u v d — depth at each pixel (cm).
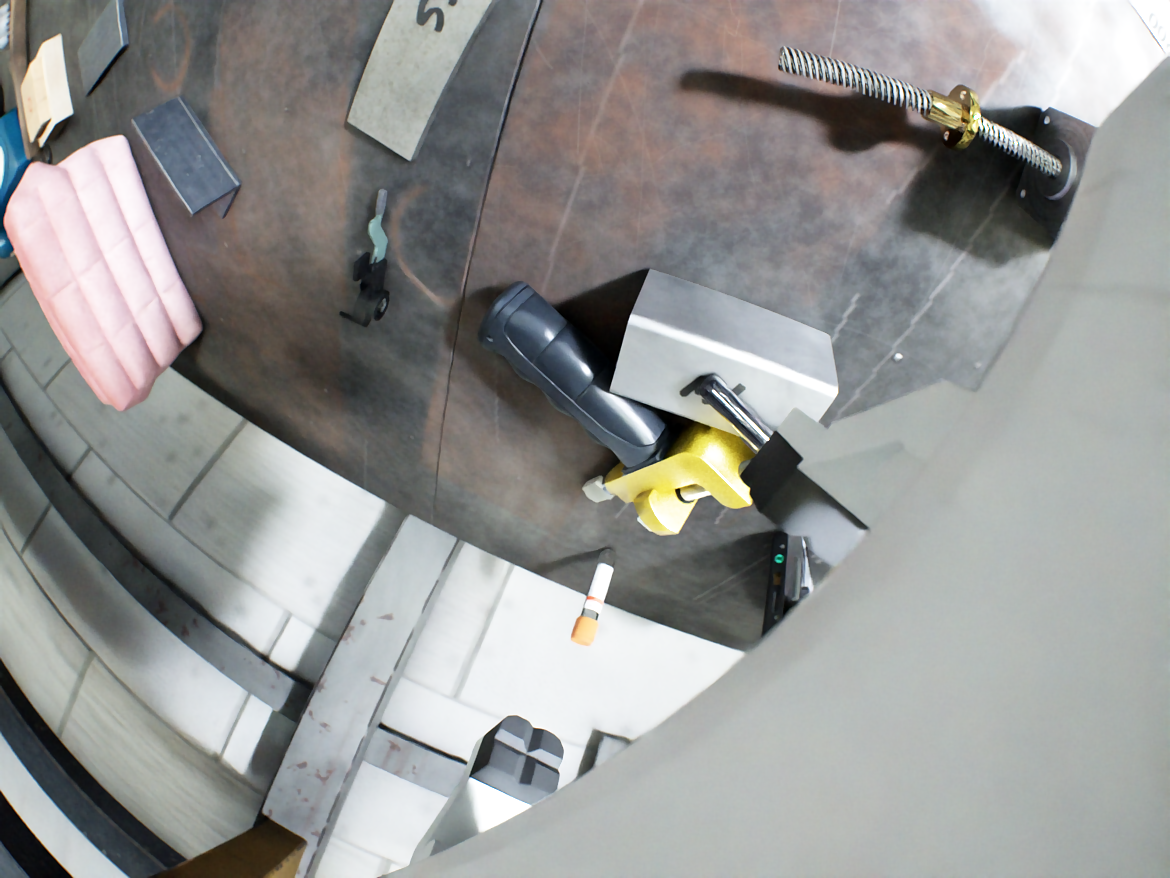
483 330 20.0
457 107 15.4
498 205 18.3
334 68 14.5
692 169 15.2
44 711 17.8
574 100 14.3
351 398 32.0
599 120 14.7
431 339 25.2
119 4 9.2
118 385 23.7
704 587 36.9
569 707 46.3
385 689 34.0
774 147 13.6
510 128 15.7
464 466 33.7
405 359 27.1
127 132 17.8
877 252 15.0
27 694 17.0
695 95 13.1
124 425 42.6
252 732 32.0
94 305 19.7
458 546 46.6
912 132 11.4
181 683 31.0
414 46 13.2
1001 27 7.1
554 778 8.6
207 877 9.4
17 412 31.0
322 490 50.8
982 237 12.7
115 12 9.5
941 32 8.4
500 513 37.3
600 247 18.6
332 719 30.5
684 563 34.9
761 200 15.2
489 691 44.6
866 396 19.7
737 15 10.6
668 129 14.3
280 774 25.5
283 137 17.5
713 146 14.3
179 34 12.5
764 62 11.6
